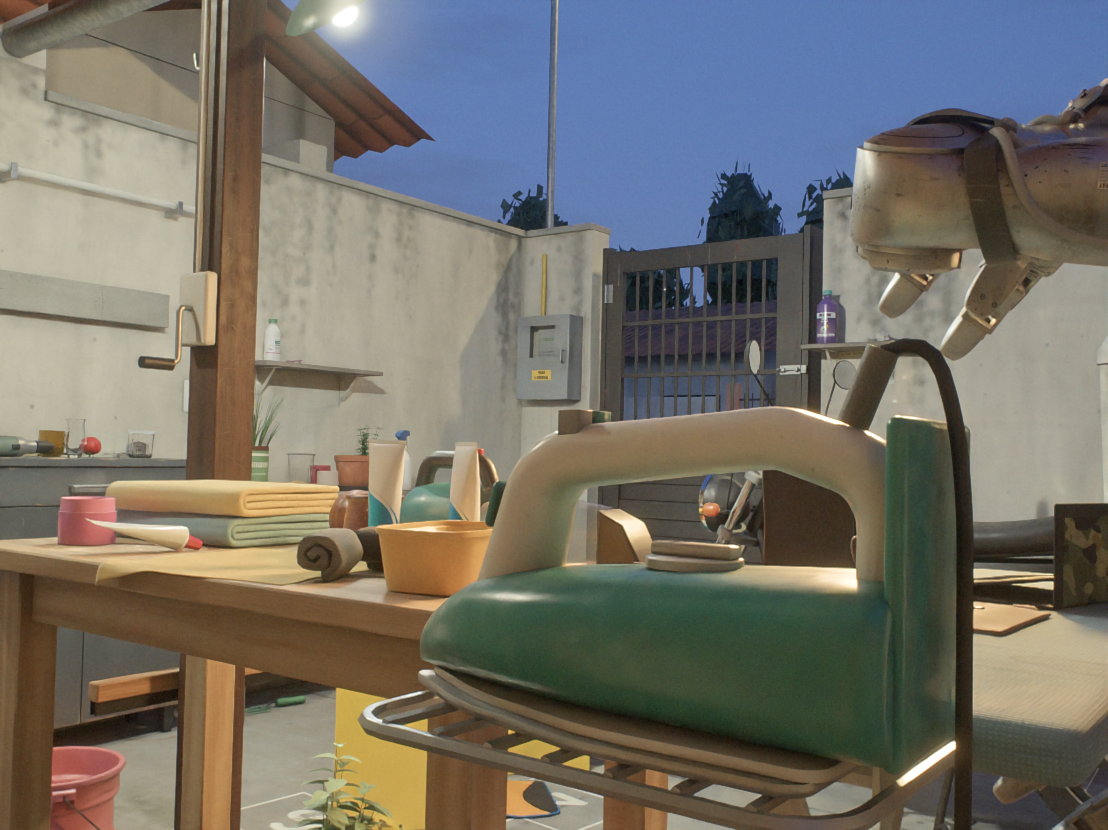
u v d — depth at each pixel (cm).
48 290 347.2
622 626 41.8
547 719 44.7
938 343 430.7
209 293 200.0
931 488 39.1
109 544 157.5
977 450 420.0
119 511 170.4
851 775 53.0
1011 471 412.1
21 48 337.0
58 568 139.1
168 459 351.3
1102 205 51.5
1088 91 65.7
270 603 113.5
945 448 40.5
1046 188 52.2
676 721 41.0
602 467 47.5
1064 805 258.4
